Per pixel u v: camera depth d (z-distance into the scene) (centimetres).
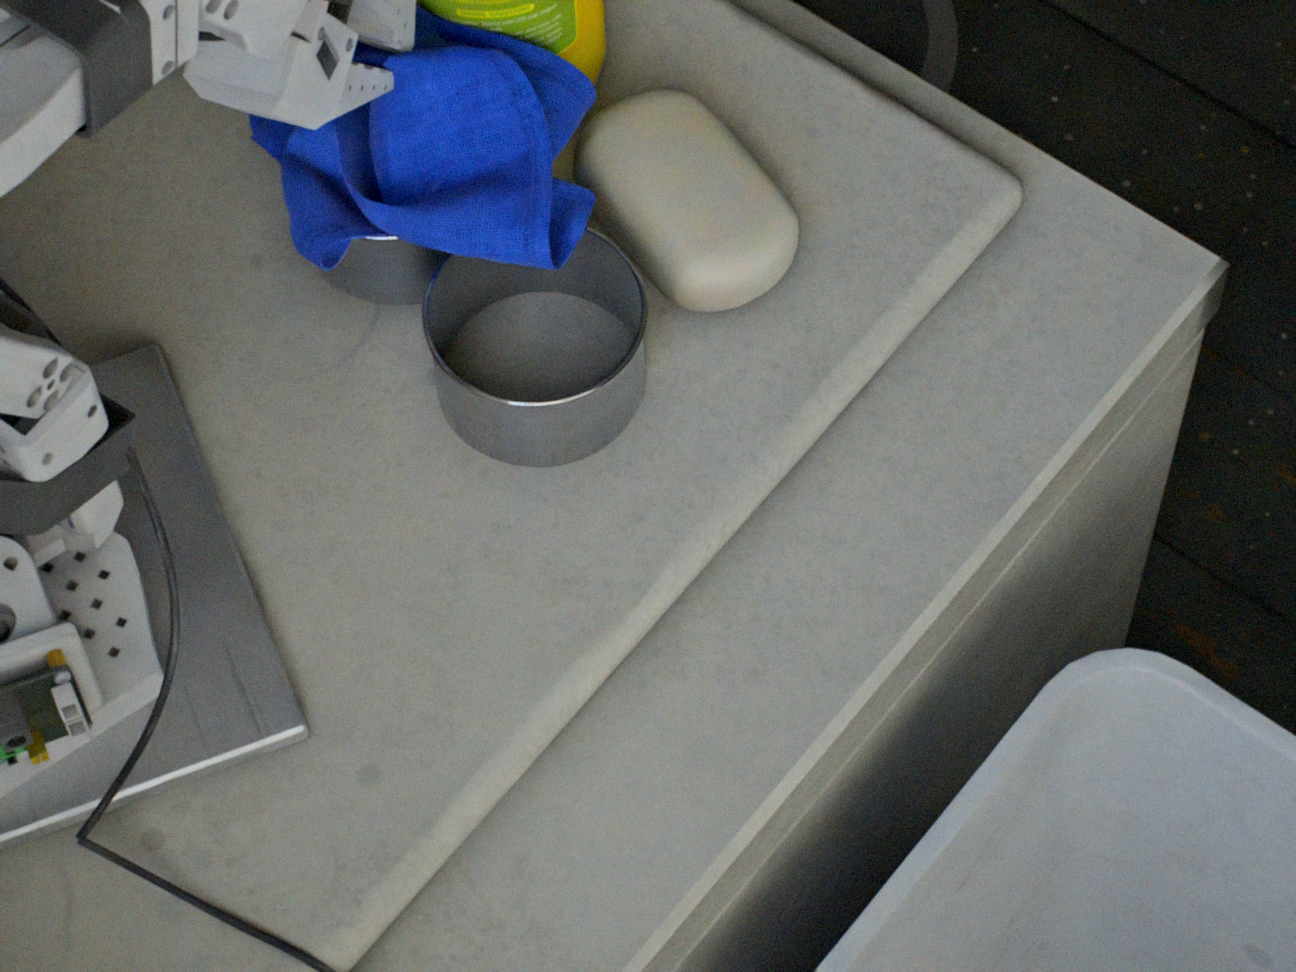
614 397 103.7
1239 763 108.8
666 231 106.4
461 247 103.2
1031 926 123.0
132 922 97.9
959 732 119.3
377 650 102.4
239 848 99.1
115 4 84.7
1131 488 120.1
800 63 113.5
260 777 100.2
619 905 100.4
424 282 107.7
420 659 102.2
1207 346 217.3
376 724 101.1
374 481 105.5
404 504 105.0
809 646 104.8
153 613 102.1
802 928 116.0
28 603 94.0
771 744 103.0
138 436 105.4
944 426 108.8
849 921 122.5
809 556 106.4
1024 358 110.0
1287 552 209.2
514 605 103.1
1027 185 113.6
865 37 206.1
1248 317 218.3
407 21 102.8
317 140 106.2
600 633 102.5
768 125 112.2
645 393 106.9
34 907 98.2
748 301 107.6
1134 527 124.9
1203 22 230.8
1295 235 221.6
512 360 107.7
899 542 106.6
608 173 107.7
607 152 108.0
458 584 103.5
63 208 111.2
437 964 99.6
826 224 110.1
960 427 108.7
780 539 106.8
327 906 98.0
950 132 114.8
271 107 94.8
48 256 110.2
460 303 107.1
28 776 99.1
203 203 111.1
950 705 115.3
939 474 107.9
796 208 110.5
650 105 109.1
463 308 107.6
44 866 98.9
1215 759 109.7
